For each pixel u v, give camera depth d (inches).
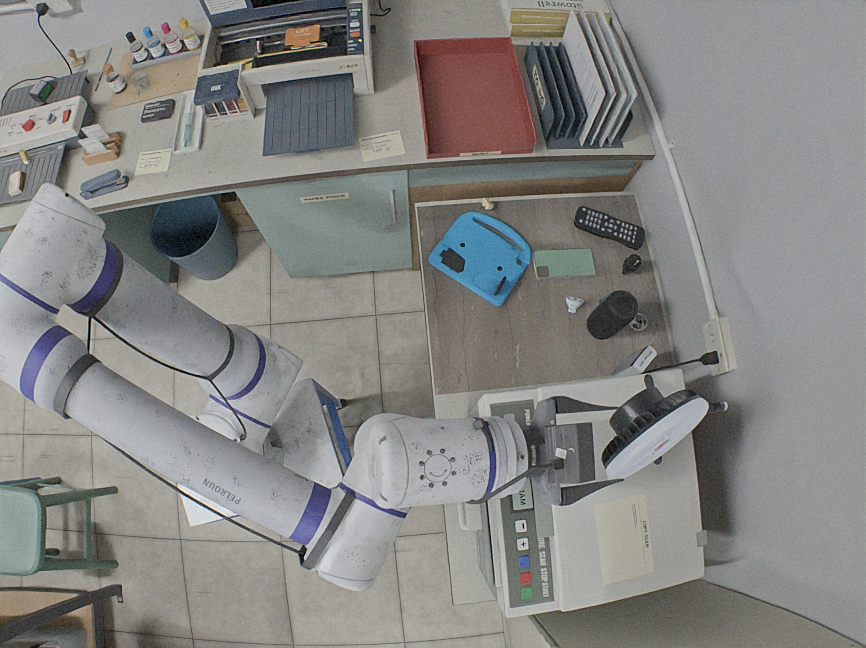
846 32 22.17
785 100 27.93
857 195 23.18
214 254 70.24
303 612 63.33
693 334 45.62
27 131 46.02
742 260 36.47
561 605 30.82
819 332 27.69
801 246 28.91
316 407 52.30
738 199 35.93
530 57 49.46
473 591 42.83
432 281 51.39
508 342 49.60
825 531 26.45
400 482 20.72
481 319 50.27
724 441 40.31
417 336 74.99
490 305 50.68
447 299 50.85
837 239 25.27
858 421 24.12
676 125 43.89
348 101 48.43
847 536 24.65
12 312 21.00
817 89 24.81
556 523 32.49
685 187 44.23
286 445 51.13
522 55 52.53
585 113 46.14
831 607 25.72
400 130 49.34
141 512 66.86
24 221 21.81
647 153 48.90
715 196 39.31
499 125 49.43
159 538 65.82
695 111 40.02
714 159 38.50
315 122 47.70
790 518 30.15
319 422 51.85
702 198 41.49
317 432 51.55
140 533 65.89
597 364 48.94
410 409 71.94
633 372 43.67
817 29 23.89
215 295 76.80
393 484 20.66
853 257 24.06
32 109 47.06
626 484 33.16
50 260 22.22
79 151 49.54
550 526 32.54
